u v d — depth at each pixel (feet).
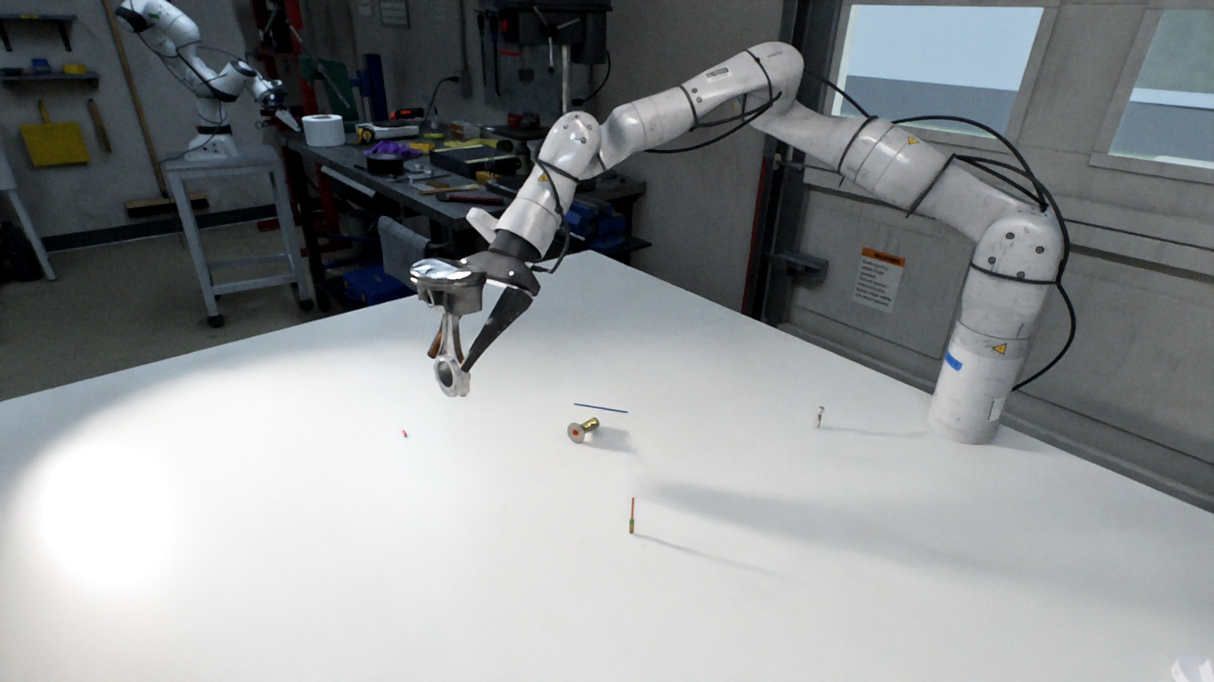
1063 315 4.660
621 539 2.399
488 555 2.310
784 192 6.008
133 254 12.992
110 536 2.342
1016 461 2.904
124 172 13.259
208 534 2.363
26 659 1.907
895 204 2.946
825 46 5.314
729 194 6.747
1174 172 3.972
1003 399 2.904
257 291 11.552
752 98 3.085
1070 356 4.704
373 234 13.185
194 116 13.706
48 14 11.717
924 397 3.372
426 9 10.209
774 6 5.765
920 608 2.163
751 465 2.817
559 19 6.278
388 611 2.086
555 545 2.363
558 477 2.705
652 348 3.768
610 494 2.620
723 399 3.293
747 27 6.028
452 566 2.260
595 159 2.931
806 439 3.003
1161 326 4.256
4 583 2.147
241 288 10.164
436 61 10.454
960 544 2.433
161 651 1.940
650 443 2.938
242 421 2.996
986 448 2.985
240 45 13.797
